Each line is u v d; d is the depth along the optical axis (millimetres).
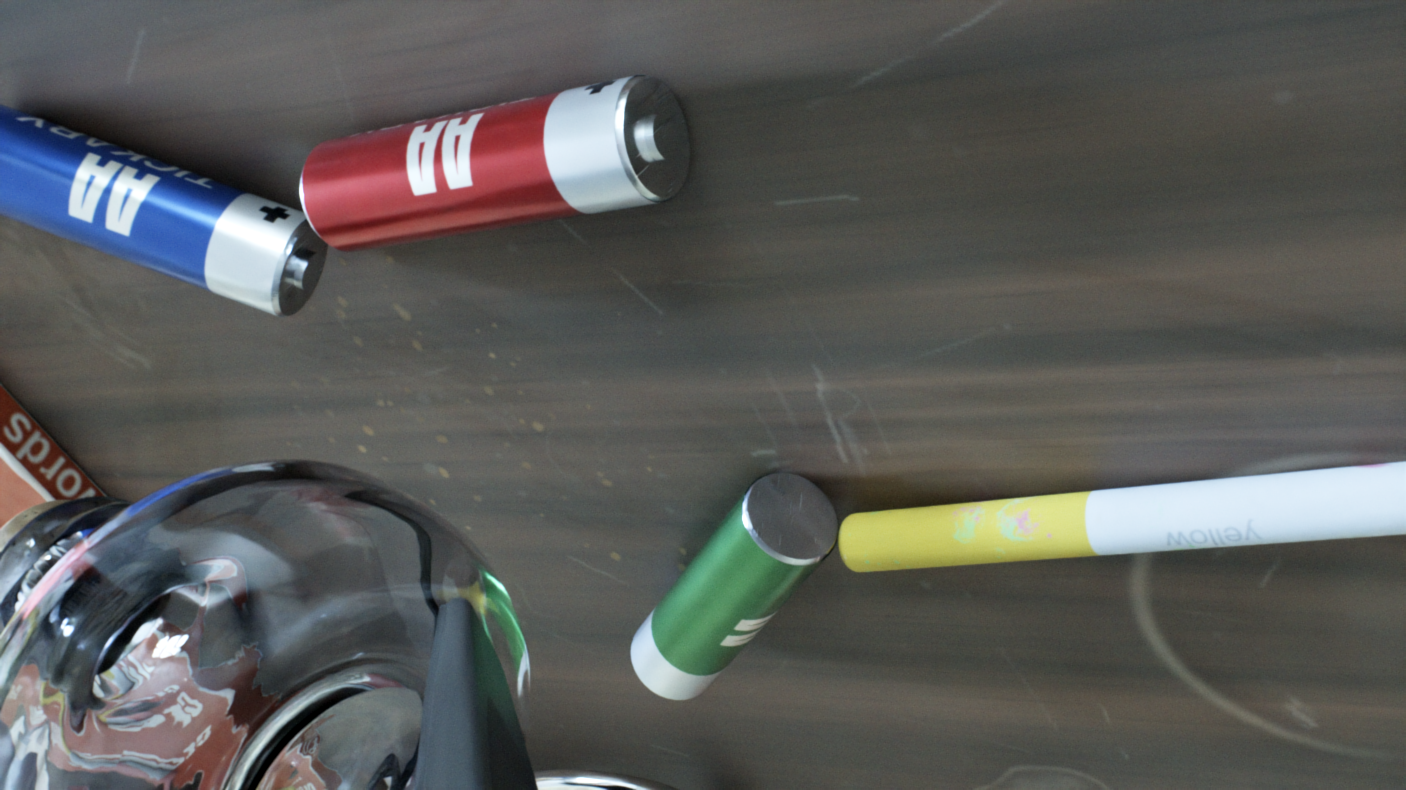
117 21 213
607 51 189
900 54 176
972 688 256
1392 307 178
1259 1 158
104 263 252
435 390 247
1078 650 240
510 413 245
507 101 200
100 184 220
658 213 205
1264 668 229
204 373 265
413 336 240
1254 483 198
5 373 285
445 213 196
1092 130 175
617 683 291
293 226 219
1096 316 193
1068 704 250
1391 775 236
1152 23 164
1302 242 176
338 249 209
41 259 257
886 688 264
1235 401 195
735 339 217
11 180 222
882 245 196
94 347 270
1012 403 208
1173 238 181
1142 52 166
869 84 180
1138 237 183
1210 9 160
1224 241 179
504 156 188
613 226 209
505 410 245
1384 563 206
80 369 276
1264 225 176
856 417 220
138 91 221
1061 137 177
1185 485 204
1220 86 166
